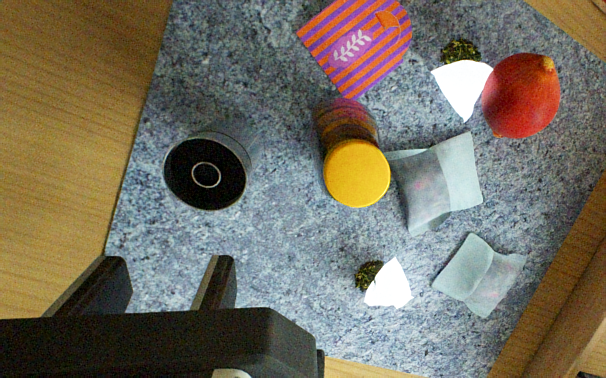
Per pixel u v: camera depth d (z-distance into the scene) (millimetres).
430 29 368
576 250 521
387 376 505
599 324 490
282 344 129
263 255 400
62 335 112
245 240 389
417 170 398
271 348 123
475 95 363
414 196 405
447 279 471
